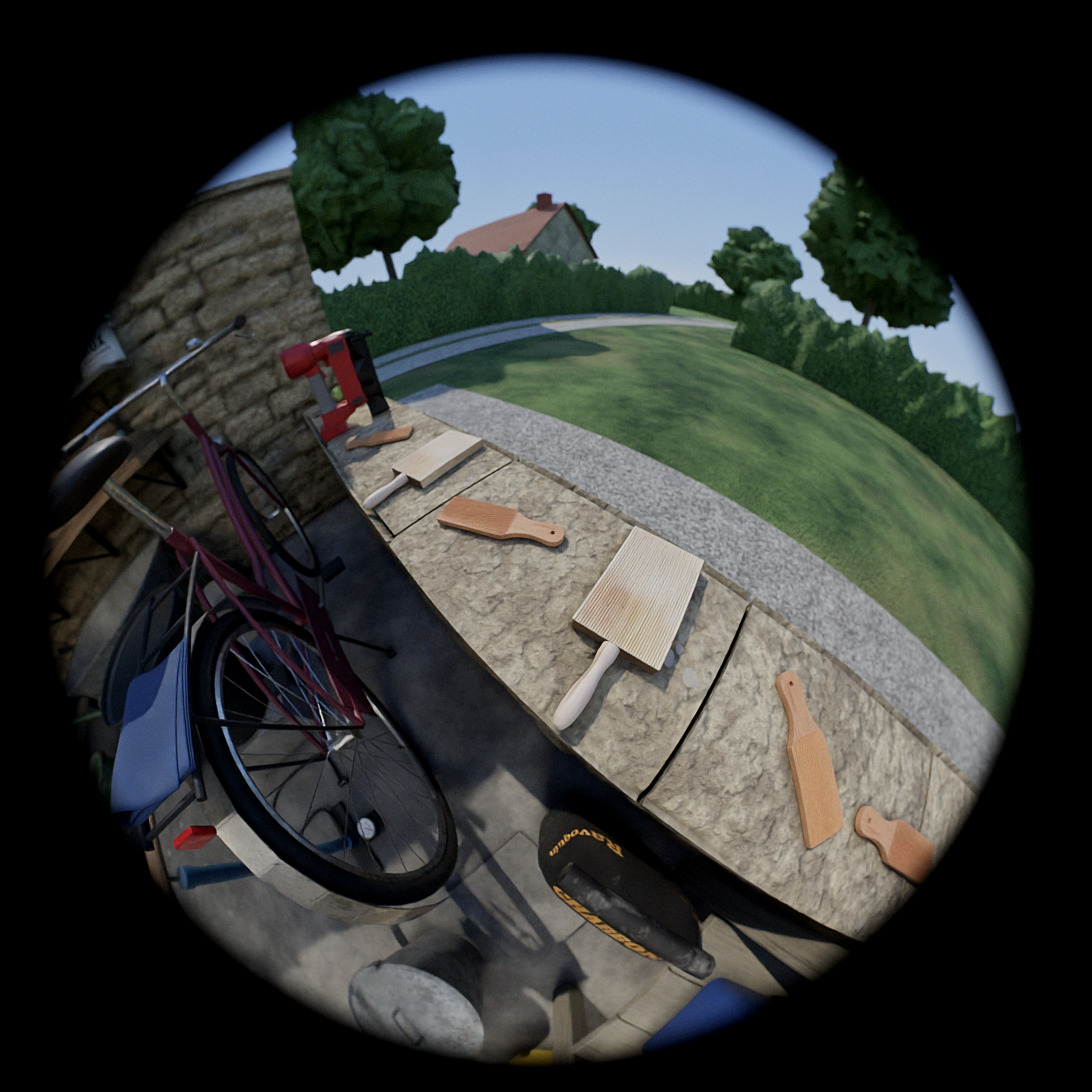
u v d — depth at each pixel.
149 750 0.078
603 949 0.331
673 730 0.244
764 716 0.236
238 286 0.474
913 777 0.124
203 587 0.716
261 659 0.644
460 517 0.430
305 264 0.614
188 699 0.126
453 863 0.342
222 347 0.567
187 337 0.421
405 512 0.466
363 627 0.967
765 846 0.149
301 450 1.123
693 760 0.222
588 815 0.395
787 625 0.306
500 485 0.495
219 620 0.281
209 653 0.221
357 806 0.577
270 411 0.905
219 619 0.284
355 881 0.168
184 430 0.601
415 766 0.631
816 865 0.116
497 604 0.348
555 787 0.645
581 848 0.285
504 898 0.438
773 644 0.287
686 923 0.182
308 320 0.793
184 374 0.496
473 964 0.271
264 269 0.502
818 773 0.174
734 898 0.252
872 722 0.193
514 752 0.711
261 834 0.129
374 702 0.712
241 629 0.332
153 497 0.578
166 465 0.578
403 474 0.504
